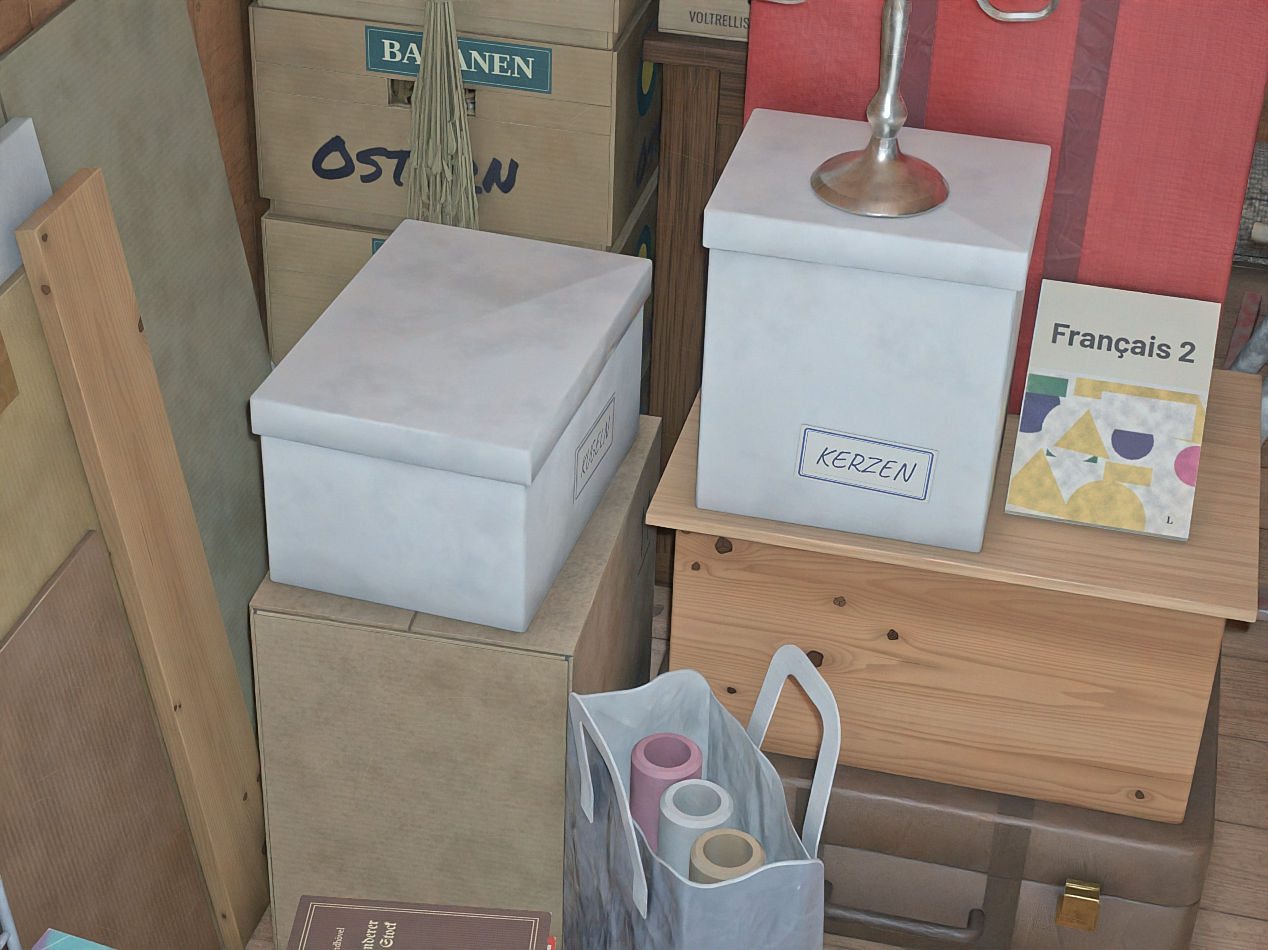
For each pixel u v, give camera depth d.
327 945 1.657
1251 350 2.994
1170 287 2.112
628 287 2.104
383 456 1.909
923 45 2.045
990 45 2.031
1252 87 1.995
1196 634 2.037
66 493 1.936
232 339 2.313
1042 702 2.116
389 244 2.161
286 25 2.380
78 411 1.931
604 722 1.955
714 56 2.326
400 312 2.051
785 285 1.928
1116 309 2.113
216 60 2.350
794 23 2.064
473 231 2.189
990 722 2.142
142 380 2.021
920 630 2.105
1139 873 2.149
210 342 2.265
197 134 2.230
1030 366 2.107
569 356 1.994
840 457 2.003
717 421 2.015
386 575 1.982
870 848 2.211
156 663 2.062
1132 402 2.085
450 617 1.986
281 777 2.097
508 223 2.442
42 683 1.886
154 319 2.150
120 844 2.017
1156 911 2.169
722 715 1.961
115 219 2.075
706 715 1.990
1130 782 2.140
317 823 2.119
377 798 2.087
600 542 2.093
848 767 2.209
